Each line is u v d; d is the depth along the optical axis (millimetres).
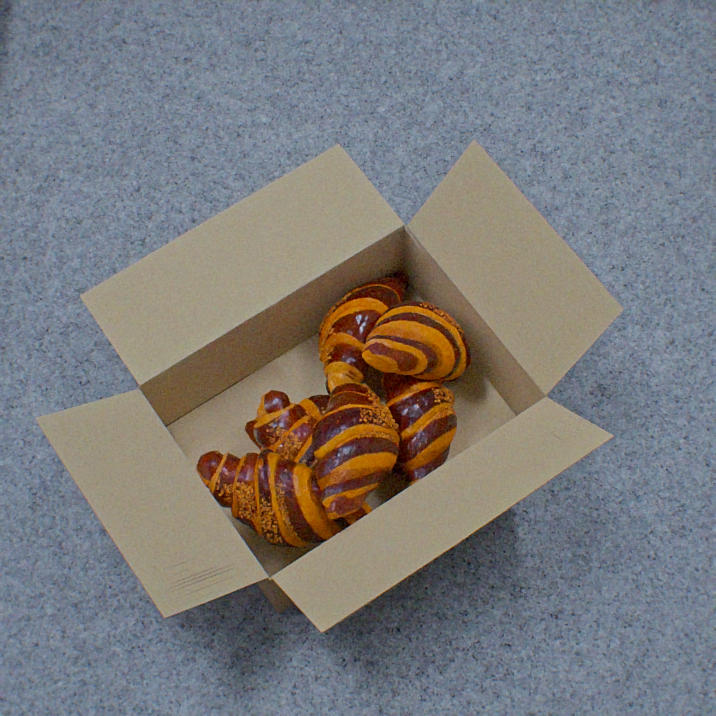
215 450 1359
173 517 1301
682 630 1384
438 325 1405
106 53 1700
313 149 1633
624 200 1597
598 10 1714
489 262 1402
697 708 1350
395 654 1381
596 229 1581
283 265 1438
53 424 1313
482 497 1275
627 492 1448
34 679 1374
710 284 1549
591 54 1685
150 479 1319
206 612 1402
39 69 1692
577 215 1589
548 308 1367
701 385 1498
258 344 1469
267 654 1383
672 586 1404
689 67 1676
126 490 1299
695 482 1451
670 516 1436
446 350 1403
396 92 1665
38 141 1647
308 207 1466
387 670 1374
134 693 1368
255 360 1493
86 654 1385
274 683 1370
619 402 1491
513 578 1412
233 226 1457
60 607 1406
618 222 1585
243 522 1343
